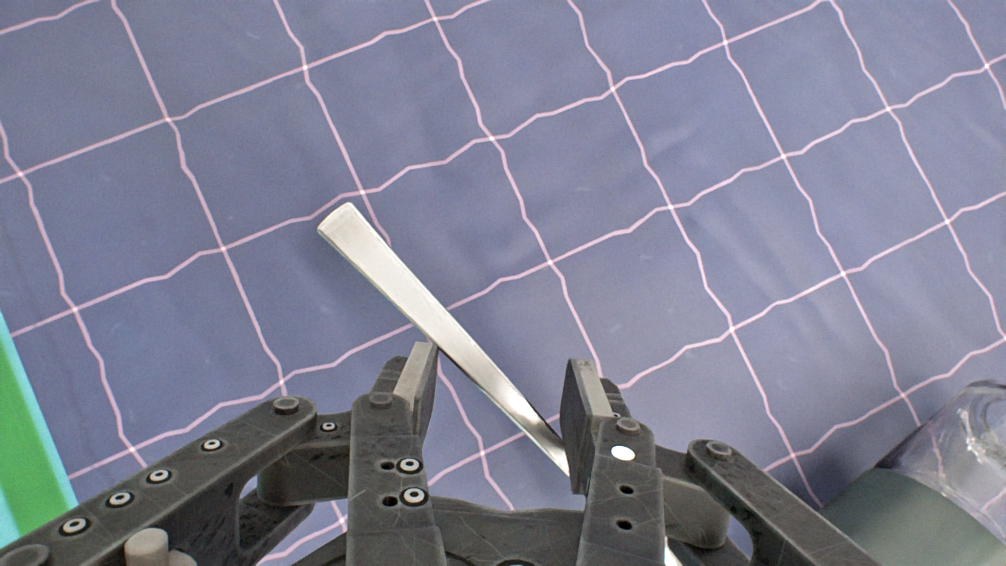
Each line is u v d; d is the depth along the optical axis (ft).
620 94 0.750
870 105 0.784
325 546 0.261
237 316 0.671
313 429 0.367
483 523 0.285
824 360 0.735
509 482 0.679
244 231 0.683
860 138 0.777
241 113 0.698
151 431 0.647
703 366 0.719
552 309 0.708
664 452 0.400
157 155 0.683
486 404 0.687
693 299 0.727
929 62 0.801
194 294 0.669
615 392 0.490
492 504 0.674
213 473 0.293
